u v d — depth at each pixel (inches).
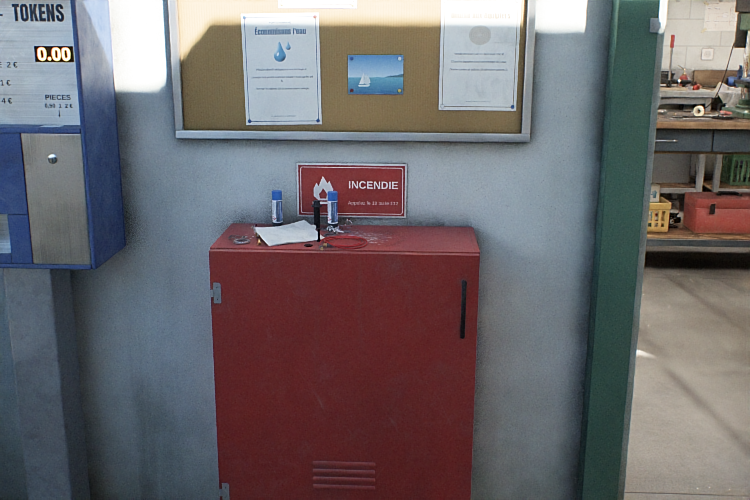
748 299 172.92
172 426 93.42
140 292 89.69
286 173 85.77
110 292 89.85
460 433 80.36
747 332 154.40
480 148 84.22
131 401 92.90
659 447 112.31
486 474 93.08
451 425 80.20
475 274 76.40
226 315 78.51
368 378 79.41
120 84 84.32
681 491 101.77
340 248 77.64
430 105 82.89
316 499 82.84
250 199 86.62
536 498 93.52
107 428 93.86
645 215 85.11
